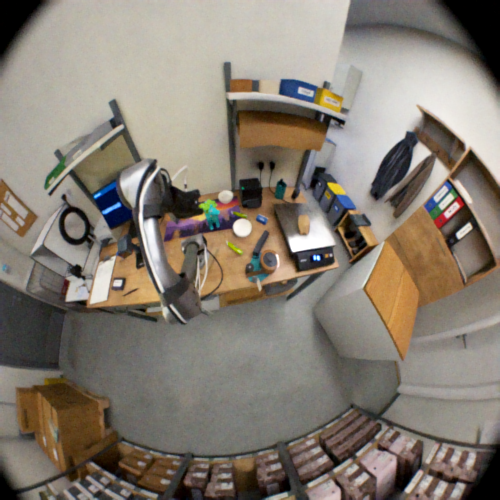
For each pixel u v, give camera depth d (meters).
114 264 0.628
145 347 1.137
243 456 0.681
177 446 0.718
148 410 0.847
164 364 1.084
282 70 0.330
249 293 1.099
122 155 0.479
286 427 0.841
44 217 0.385
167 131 0.485
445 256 0.343
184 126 0.493
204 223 0.748
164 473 0.429
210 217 0.632
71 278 0.639
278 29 0.179
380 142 0.857
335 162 1.735
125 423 0.718
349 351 0.935
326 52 0.222
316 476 0.358
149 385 0.968
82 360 0.904
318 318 1.275
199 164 0.691
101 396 0.769
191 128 0.511
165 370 1.059
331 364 1.077
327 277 1.512
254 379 1.064
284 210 0.707
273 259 0.575
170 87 0.326
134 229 0.725
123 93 0.255
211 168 0.731
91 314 1.209
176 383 1.014
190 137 0.548
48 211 0.387
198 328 1.267
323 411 0.872
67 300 0.590
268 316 1.328
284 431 0.824
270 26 0.171
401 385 0.756
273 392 1.005
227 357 1.154
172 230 0.730
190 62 0.266
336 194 1.653
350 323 0.846
